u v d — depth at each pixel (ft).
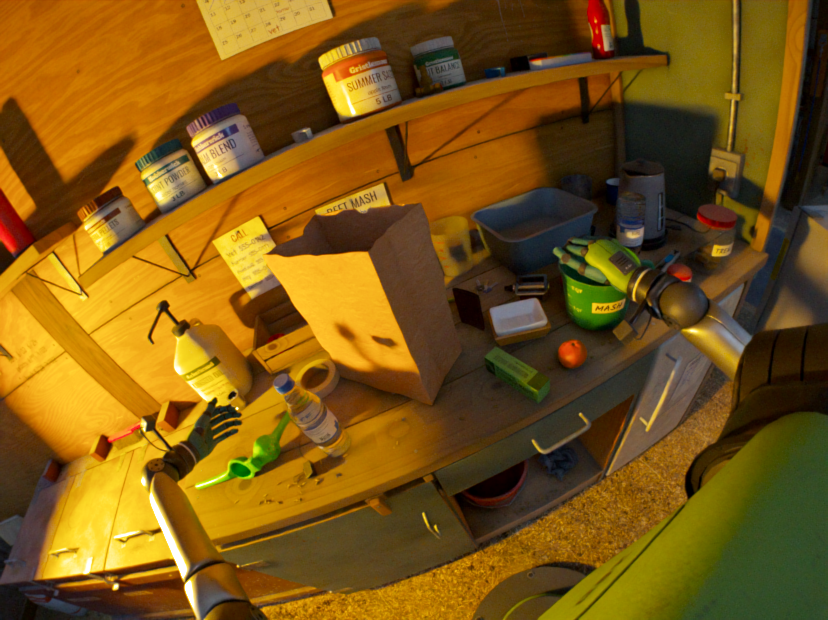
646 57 1.901
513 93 2.596
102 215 1.697
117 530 2.345
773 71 1.193
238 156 1.798
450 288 3.001
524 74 1.852
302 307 2.026
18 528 3.317
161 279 2.656
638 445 3.317
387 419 2.120
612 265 1.494
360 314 1.714
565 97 2.714
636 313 1.317
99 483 2.934
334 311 1.851
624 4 1.973
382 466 1.863
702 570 0.170
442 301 2.031
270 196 2.589
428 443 1.891
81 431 3.242
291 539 1.958
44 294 2.265
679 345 2.152
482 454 1.915
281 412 2.464
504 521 3.417
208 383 2.528
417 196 2.966
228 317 3.089
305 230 2.012
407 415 2.096
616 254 1.505
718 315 1.070
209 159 1.760
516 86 1.892
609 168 3.323
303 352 2.819
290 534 1.906
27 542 2.387
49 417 2.967
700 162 2.247
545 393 1.837
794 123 1.245
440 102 1.856
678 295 1.176
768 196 1.688
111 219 1.749
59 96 1.511
